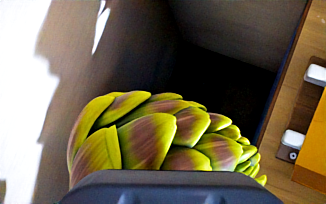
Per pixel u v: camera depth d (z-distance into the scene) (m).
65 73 0.581
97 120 0.255
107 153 0.230
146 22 0.833
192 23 1.008
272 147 0.551
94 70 0.672
